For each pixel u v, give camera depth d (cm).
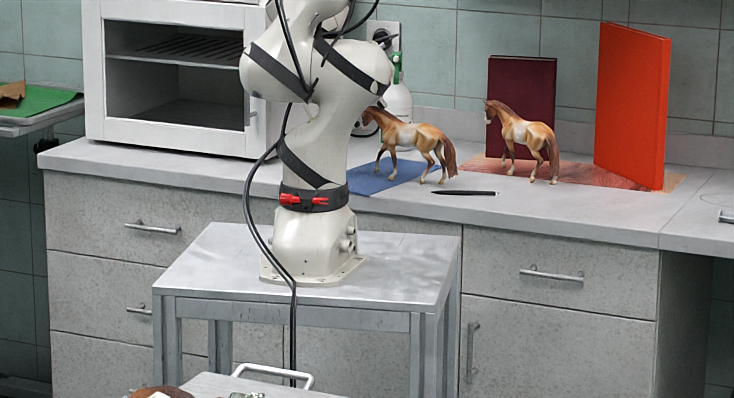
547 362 320.5
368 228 329.9
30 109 374.2
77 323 365.8
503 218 315.0
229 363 308.0
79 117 416.9
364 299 261.8
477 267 321.9
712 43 345.8
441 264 280.2
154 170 345.4
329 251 269.2
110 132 362.2
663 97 325.8
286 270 266.2
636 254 307.7
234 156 356.3
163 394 205.1
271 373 242.3
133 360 361.8
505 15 363.3
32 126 363.4
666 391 325.9
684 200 324.6
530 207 318.3
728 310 358.1
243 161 352.0
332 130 270.8
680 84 350.7
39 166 357.5
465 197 325.0
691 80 349.5
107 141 368.8
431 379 263.2
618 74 339.0
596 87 358.6
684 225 307.1
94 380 367.6
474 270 322.3
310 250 268.6
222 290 265.5
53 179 359.3
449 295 296.0
